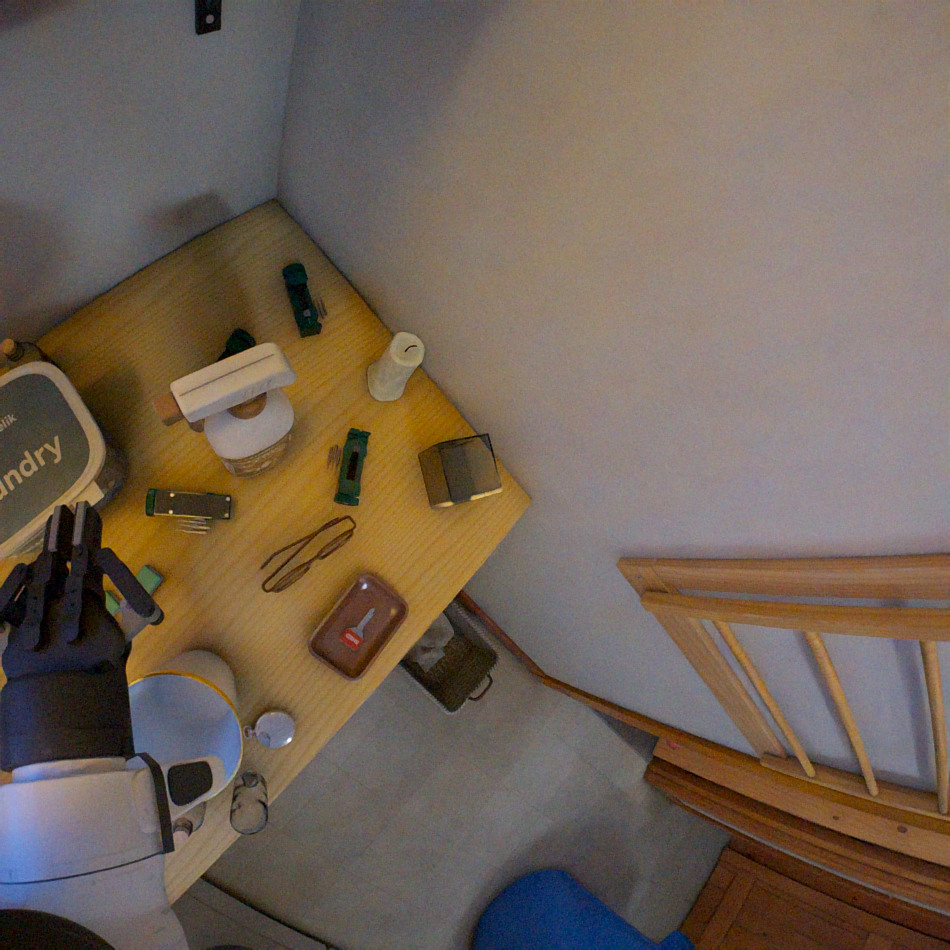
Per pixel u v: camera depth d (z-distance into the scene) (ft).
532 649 4.483
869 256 0.591
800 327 0.781
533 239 1.122
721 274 0.837
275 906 3.315
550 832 4.929
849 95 0.447
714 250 0.812
